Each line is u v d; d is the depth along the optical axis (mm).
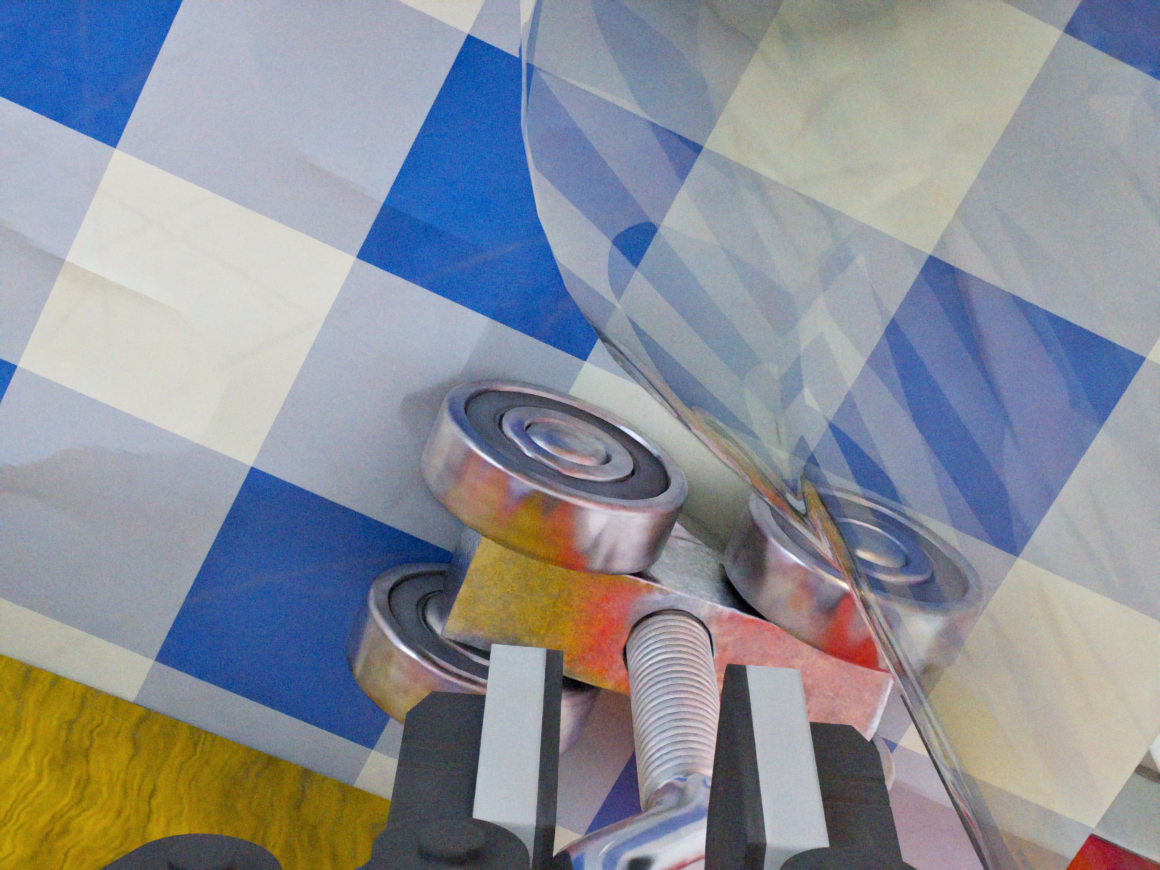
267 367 300
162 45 284
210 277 295
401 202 292
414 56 285
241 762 316
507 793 204
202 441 304
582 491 278
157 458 304
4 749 296
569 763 324
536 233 294
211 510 307
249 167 290
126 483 306
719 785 231
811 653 292
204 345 299
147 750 309
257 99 286
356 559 311
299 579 312
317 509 308
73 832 288
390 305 297
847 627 283
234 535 309
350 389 301
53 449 304
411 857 191
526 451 282
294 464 305
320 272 295
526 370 301
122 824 293
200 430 303
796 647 291
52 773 296
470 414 286
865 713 295
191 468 305
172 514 308
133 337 298
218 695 318
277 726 320
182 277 295
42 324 297
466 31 284
